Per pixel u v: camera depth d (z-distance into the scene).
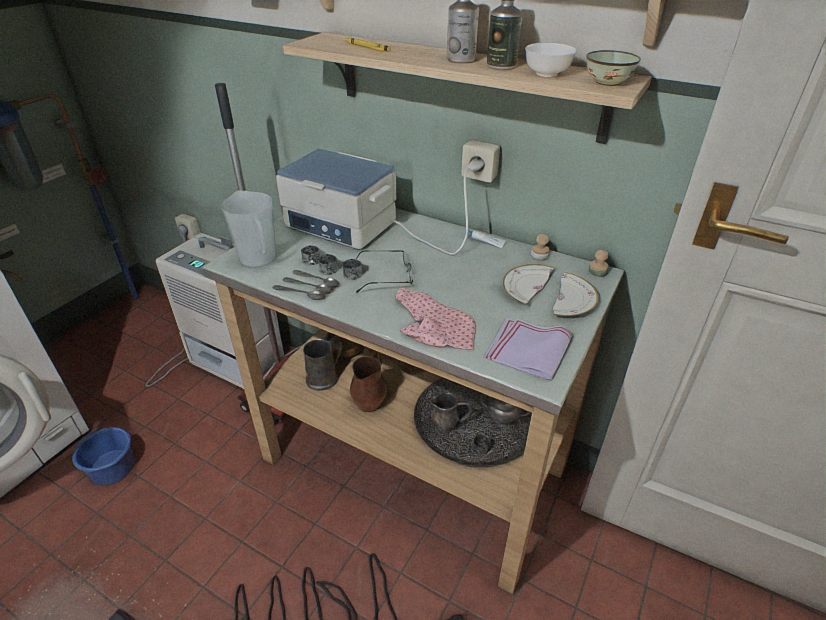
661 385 1.289
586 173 1.265
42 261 2.173
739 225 0.959
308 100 1.551
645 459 1.439
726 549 1.481
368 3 1.307
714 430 1.294
